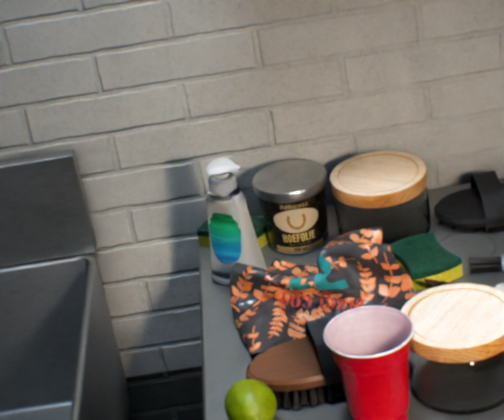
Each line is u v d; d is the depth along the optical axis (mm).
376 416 1408
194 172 1885
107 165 1874
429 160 1894
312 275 1613
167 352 2028
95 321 1803
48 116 1834
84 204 1879
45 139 1850
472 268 1673
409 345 1390
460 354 1388
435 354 1398
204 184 1895
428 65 1825
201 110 1840
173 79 1817
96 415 1691
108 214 1911
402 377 1394
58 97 1821
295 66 1816
